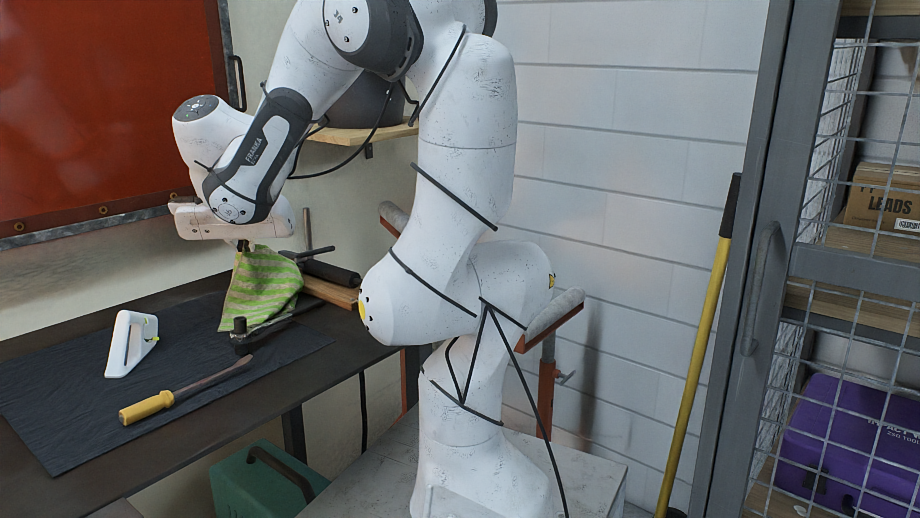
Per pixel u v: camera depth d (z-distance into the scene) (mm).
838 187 1290
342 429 1947
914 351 705
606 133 1626
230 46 1326
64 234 1150
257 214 891
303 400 919
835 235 1109
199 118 894
